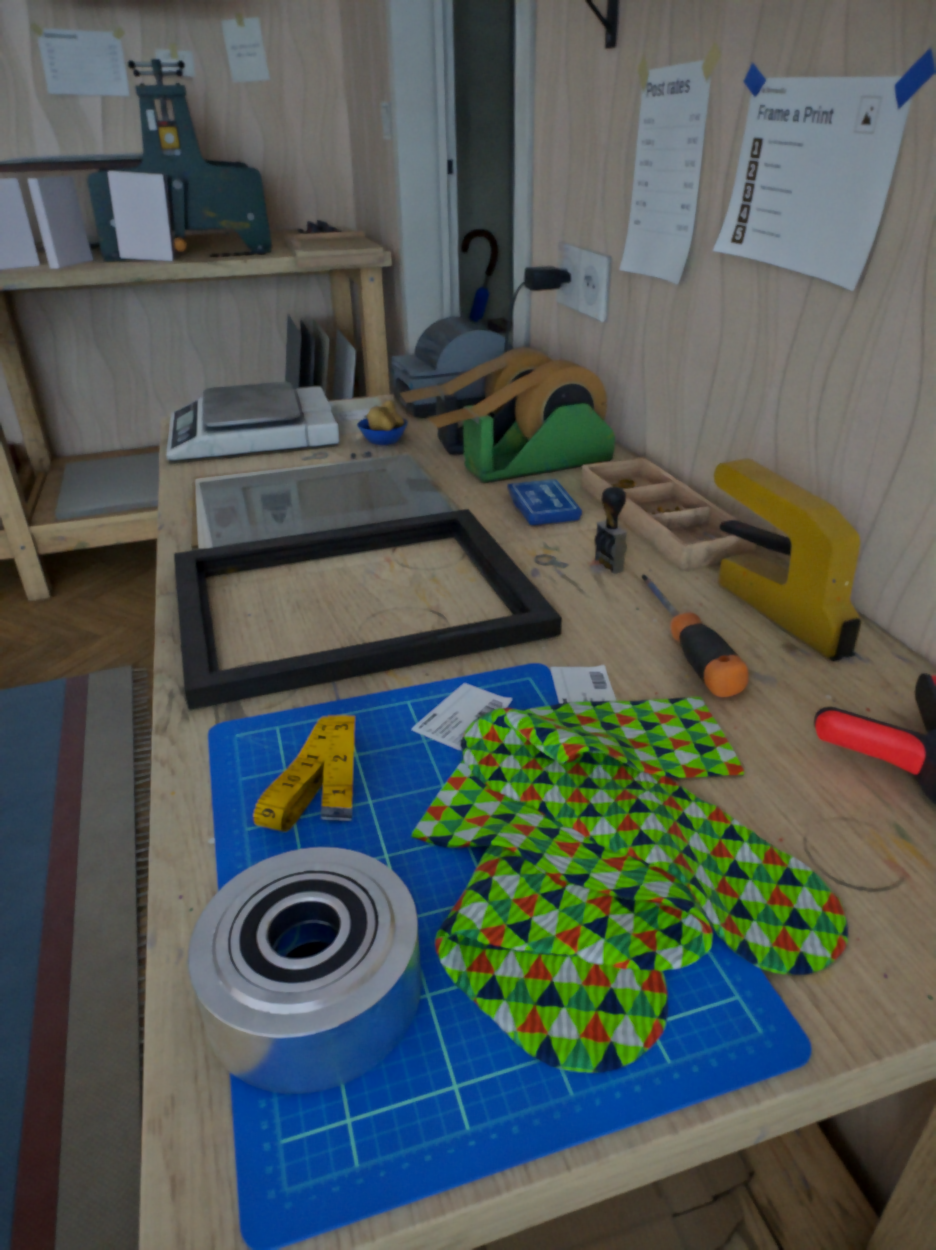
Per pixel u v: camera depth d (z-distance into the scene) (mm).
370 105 2254
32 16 2233
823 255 728
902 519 697
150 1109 386
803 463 805
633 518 910
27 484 2734
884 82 641
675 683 669
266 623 759
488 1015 420
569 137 1163
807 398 785
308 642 731
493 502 991
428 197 2080
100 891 1460
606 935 448
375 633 742
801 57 720
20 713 1909
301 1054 370
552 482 1006
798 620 714
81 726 1864
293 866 442
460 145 2693
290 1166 361
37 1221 1021
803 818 538
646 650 711
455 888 490
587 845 507
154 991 438
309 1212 346
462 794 553
